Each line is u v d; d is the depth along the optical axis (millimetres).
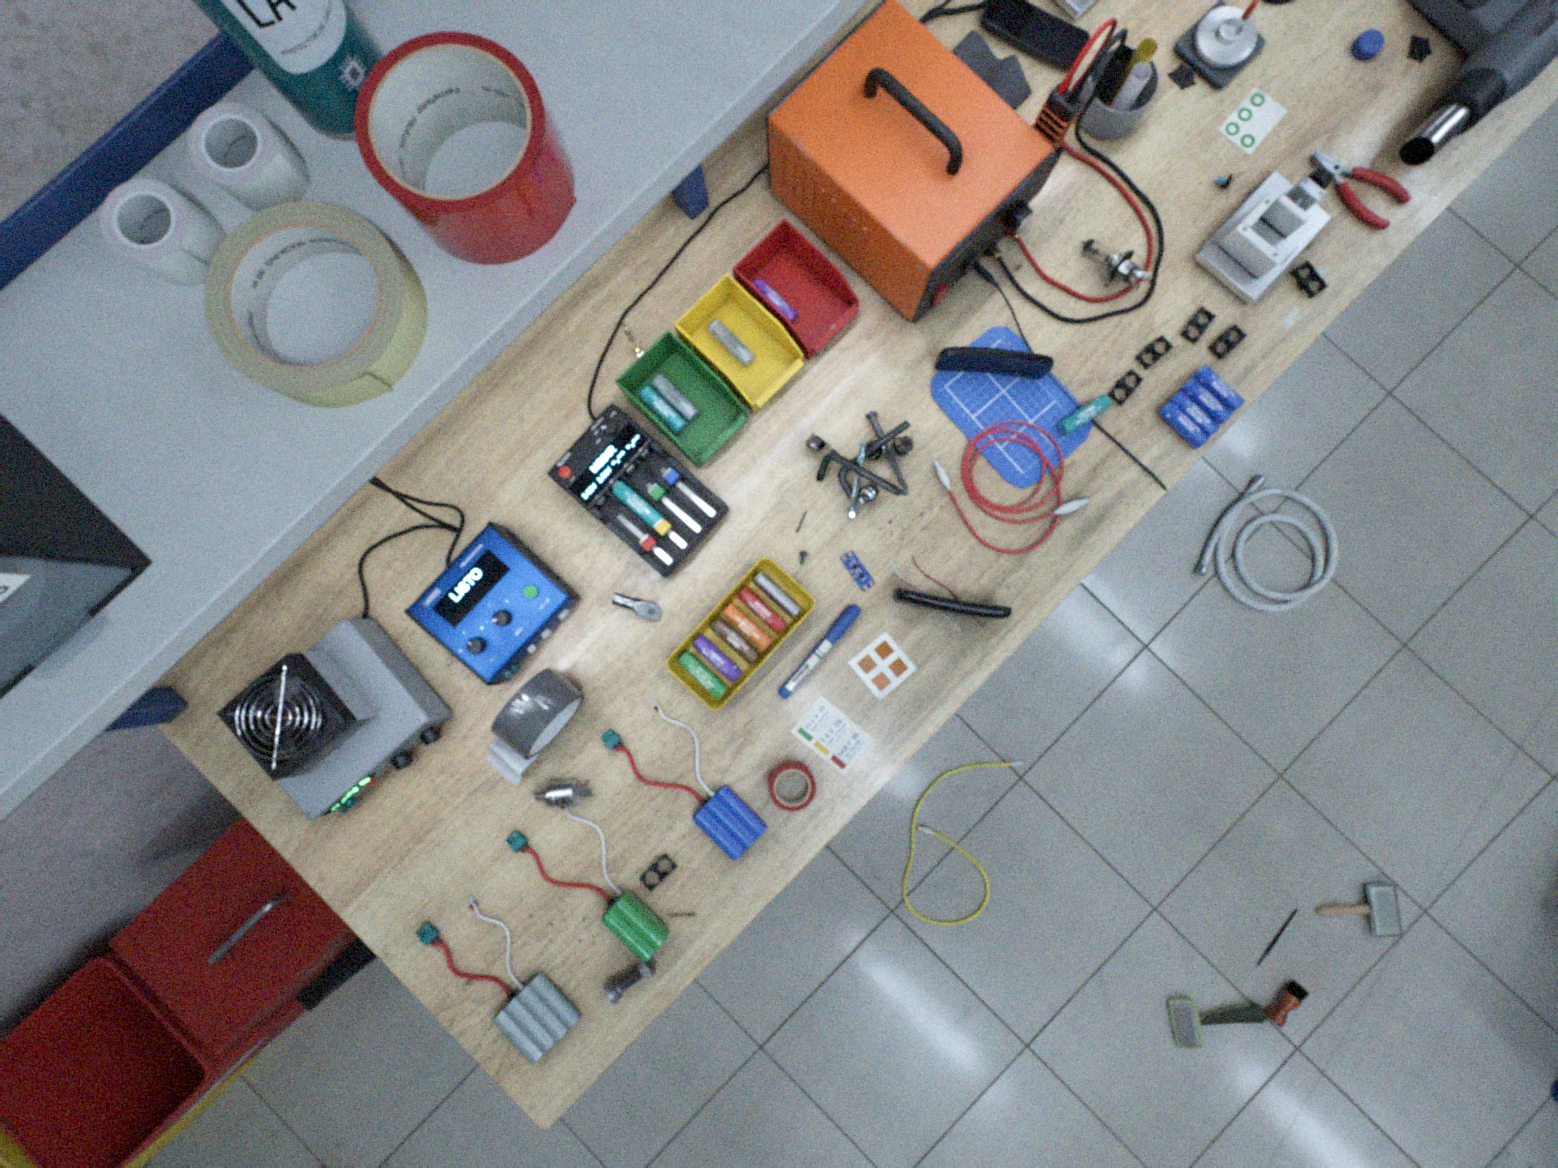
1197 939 1672
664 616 825
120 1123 1323
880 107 723
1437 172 856
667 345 812
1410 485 1741
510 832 810
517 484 836
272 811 812
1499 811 1690
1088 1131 1647
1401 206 854
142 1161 1434
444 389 390
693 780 813
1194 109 863
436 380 384
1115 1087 1652
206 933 1077
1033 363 795
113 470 381
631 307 845
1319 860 1684
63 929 1176
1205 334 845
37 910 1067
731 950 1674
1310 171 857
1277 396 1756
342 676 754
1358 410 1753
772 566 822
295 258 385
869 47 727
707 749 815
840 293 833
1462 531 1734
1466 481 1742
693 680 818
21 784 377
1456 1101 1649
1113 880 1683
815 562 829
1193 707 1708
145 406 383
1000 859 1686
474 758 815
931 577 827
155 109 377
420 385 384
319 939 1076
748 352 823
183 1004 1070
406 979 800
